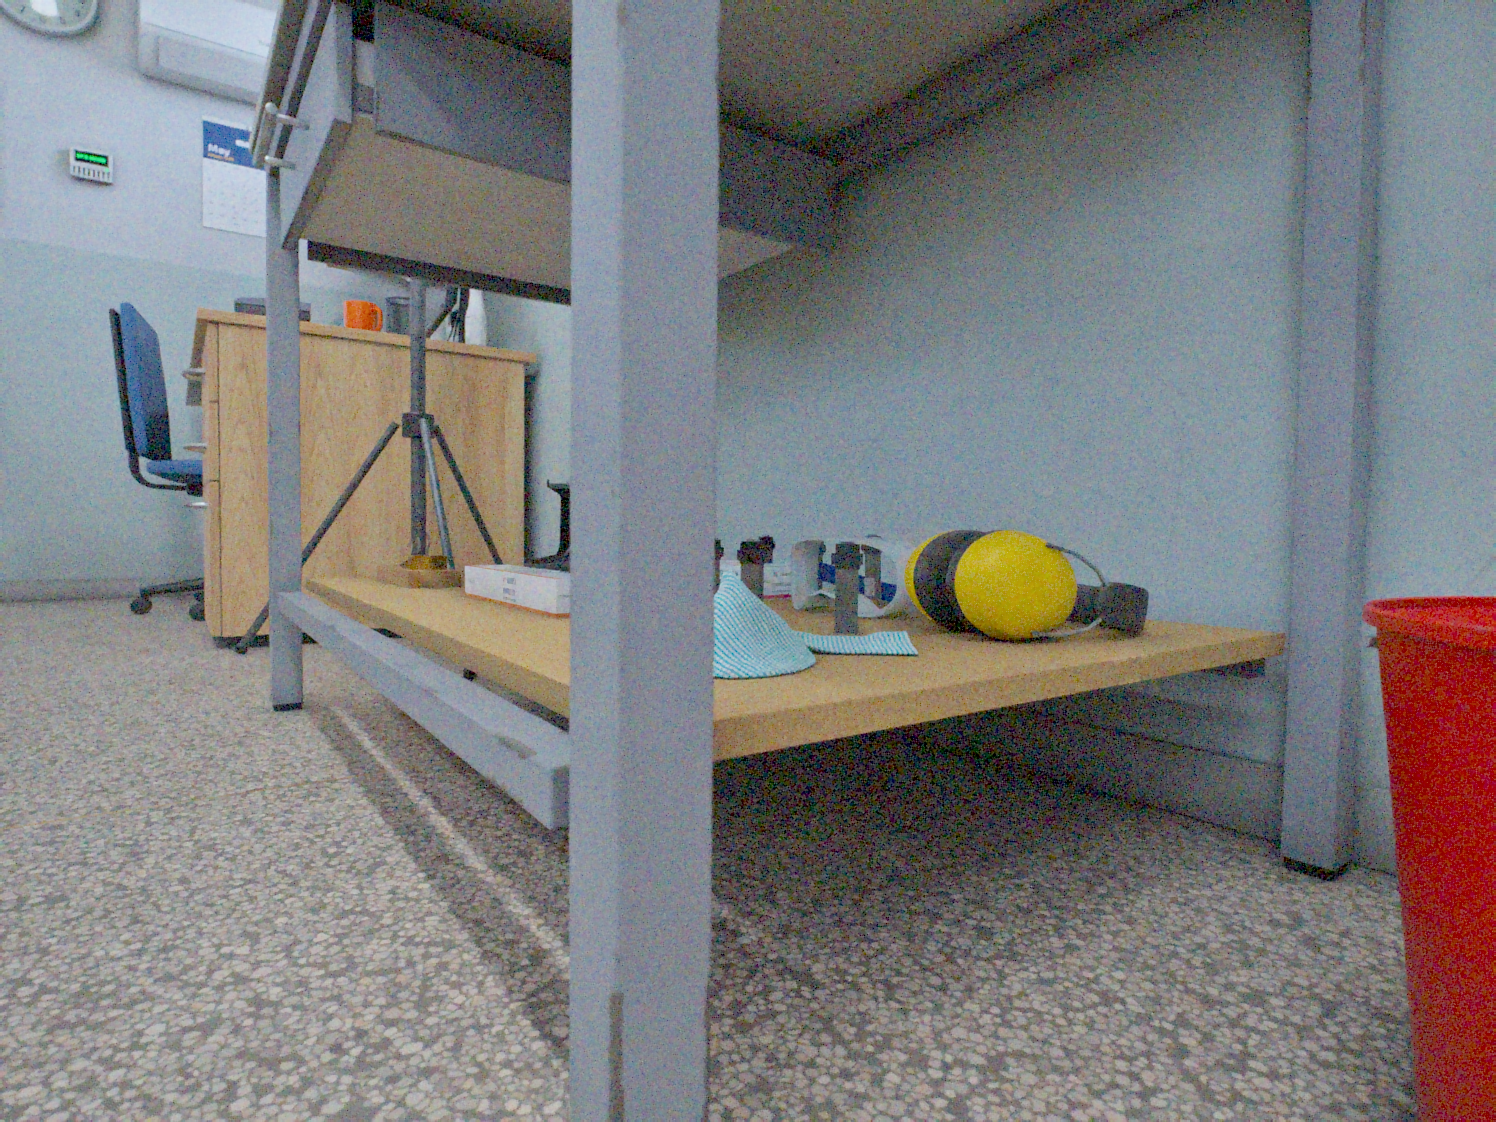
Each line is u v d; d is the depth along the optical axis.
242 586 1.805
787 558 1.333
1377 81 0.646
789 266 1.318
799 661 0.472
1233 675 0.719
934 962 0.530
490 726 0.402
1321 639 0.658
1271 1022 0.467
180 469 2.311
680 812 0.290
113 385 2.952
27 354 2.810
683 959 0.293
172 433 3.061
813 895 0.626
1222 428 0.780
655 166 0.274
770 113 1.068
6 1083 0.401
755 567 0.704
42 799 0.814
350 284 3.396
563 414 2.074
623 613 0.274
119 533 2.980
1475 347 0.626
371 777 0.904
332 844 0.713
